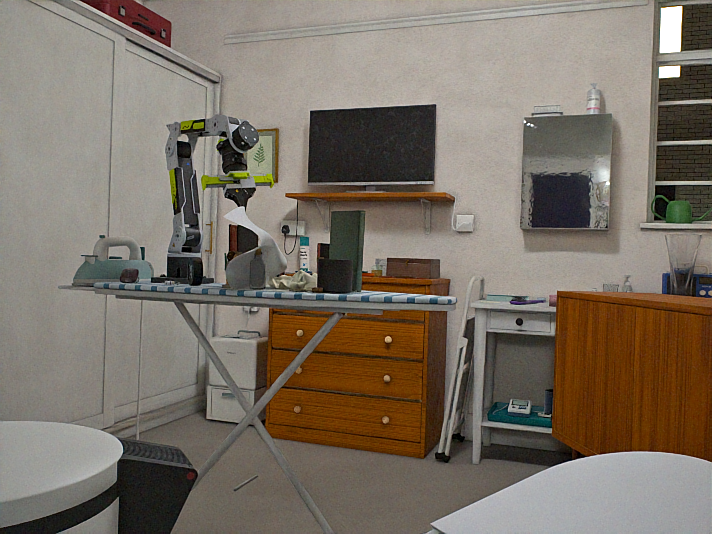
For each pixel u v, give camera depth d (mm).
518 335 3408
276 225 3888
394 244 3639
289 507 2455
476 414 3062
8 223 2605
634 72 3225
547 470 1285
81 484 724
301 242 3720
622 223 3240
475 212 3487
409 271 3343
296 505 2478
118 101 3169
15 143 2624
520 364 3403
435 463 3054
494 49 3458
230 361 3646
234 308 3982
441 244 3549
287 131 3867
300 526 2284
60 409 2895
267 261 1652
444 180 3545
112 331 3182
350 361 3246
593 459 1303
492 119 3460
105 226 3124
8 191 2600
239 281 1637
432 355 3211
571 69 3326
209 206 3999
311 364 3318
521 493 1209
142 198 3415
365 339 3220
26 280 2697
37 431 869
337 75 3761
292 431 3354
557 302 2656
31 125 2695
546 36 3369
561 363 2606
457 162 3522
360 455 3140
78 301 2975
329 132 3597
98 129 3059
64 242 2885
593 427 2355
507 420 3049
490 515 1147
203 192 3940
